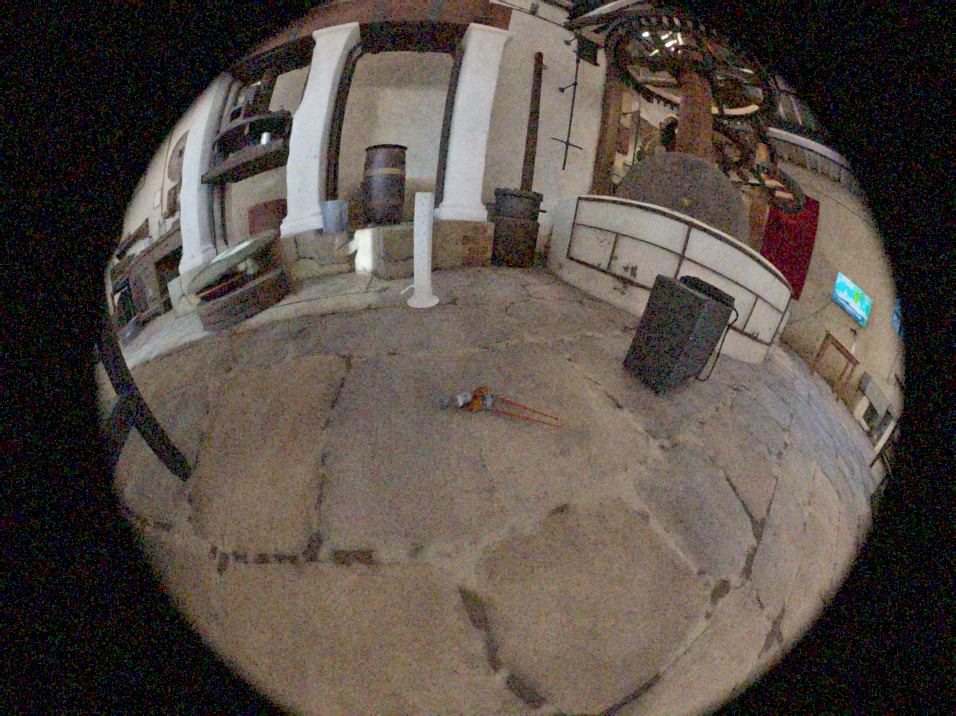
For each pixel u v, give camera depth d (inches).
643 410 20.34
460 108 36.20
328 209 37.99
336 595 6.24
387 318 29.56
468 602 7.70
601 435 17.45
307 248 40.68
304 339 23.37
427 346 24.93
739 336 34.34
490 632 6.48
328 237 41.78
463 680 4.09
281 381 17.10
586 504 12.66
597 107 64.86
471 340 26.98
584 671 4.36
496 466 14.42
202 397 12.23
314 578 6.49
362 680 2.78
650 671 3.33
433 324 29.26
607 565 9.33
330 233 42.12
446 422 16.91
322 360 20.64
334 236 42.32
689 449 16.43
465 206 53.63
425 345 25.04
